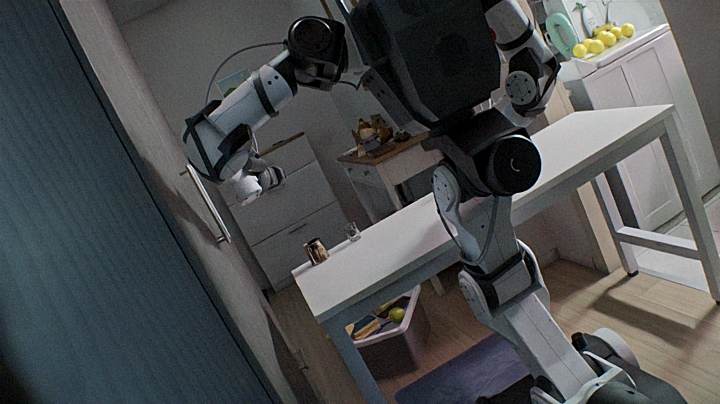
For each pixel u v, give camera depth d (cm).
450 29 108.7
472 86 113.0
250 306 155.8
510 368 210.2
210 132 113.0
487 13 125.2
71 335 105.8
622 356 160.0
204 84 456.0
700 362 160.8
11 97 99.7
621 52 239.2
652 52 243.3
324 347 313.6
